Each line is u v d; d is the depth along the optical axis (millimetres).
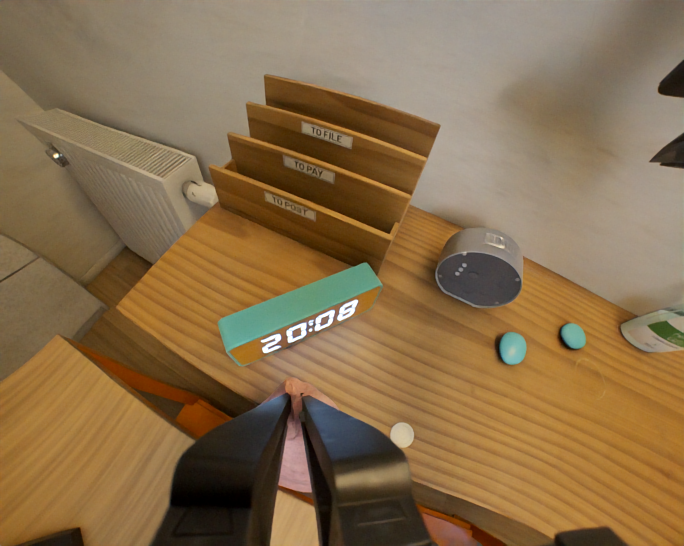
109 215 818
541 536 769
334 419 89
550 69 213
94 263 1112
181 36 345
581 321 339
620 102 206
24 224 788
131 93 490
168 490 252
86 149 517
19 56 557
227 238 349
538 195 319
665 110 200
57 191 840
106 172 557
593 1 177
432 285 344
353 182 297
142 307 282
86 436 267
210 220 363
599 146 239
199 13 308
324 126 305
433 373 281
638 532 210
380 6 235
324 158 342
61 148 572
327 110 331
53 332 817
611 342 324
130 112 542
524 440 245
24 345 745
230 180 318
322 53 301
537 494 216
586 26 185
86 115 632
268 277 324
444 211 413
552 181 295
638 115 208
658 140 214
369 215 326
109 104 550
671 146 139
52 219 860
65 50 471
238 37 319
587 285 377
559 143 259
